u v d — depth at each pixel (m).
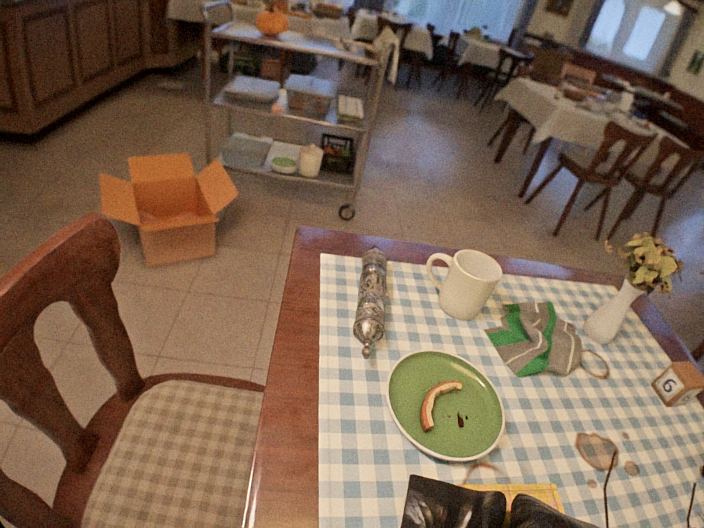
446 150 3.486
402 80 5.464
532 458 0.463
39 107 2.116
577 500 0.426
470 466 0.441
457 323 0.631
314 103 1.958
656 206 3.622
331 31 3.501
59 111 2.319
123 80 3.076
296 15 3.347
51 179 1.950
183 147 2.521
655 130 2.644
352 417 0.463
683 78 6.378
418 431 0.456
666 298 2.273
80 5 2.263
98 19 2.512
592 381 0.586
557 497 0.423
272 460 0.404
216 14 3.263
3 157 2.024
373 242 0.766
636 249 0.568
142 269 1.588
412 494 0.396
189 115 2.969
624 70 6.679
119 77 3.000
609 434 0.510
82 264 0.543
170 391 0.714
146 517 0.539
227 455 0.642
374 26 4.570
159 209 1.849
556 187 3.349
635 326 0.723
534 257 2.315
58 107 2.300
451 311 0.631
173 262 1.660
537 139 2.535
